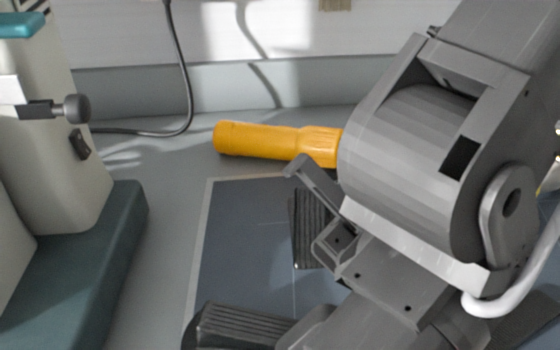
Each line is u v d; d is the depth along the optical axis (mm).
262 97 796
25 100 398
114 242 502
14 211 455
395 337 258
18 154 442
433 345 265
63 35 671
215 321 477
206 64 745
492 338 505
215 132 683
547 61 235
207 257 572
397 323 260
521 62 230
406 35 824
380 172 230
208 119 770
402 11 800
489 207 227
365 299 267
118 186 560
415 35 240
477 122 220
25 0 403
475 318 278
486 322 297
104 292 468
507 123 222
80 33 677
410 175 223
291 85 799
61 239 492
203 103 773
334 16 774
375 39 813
